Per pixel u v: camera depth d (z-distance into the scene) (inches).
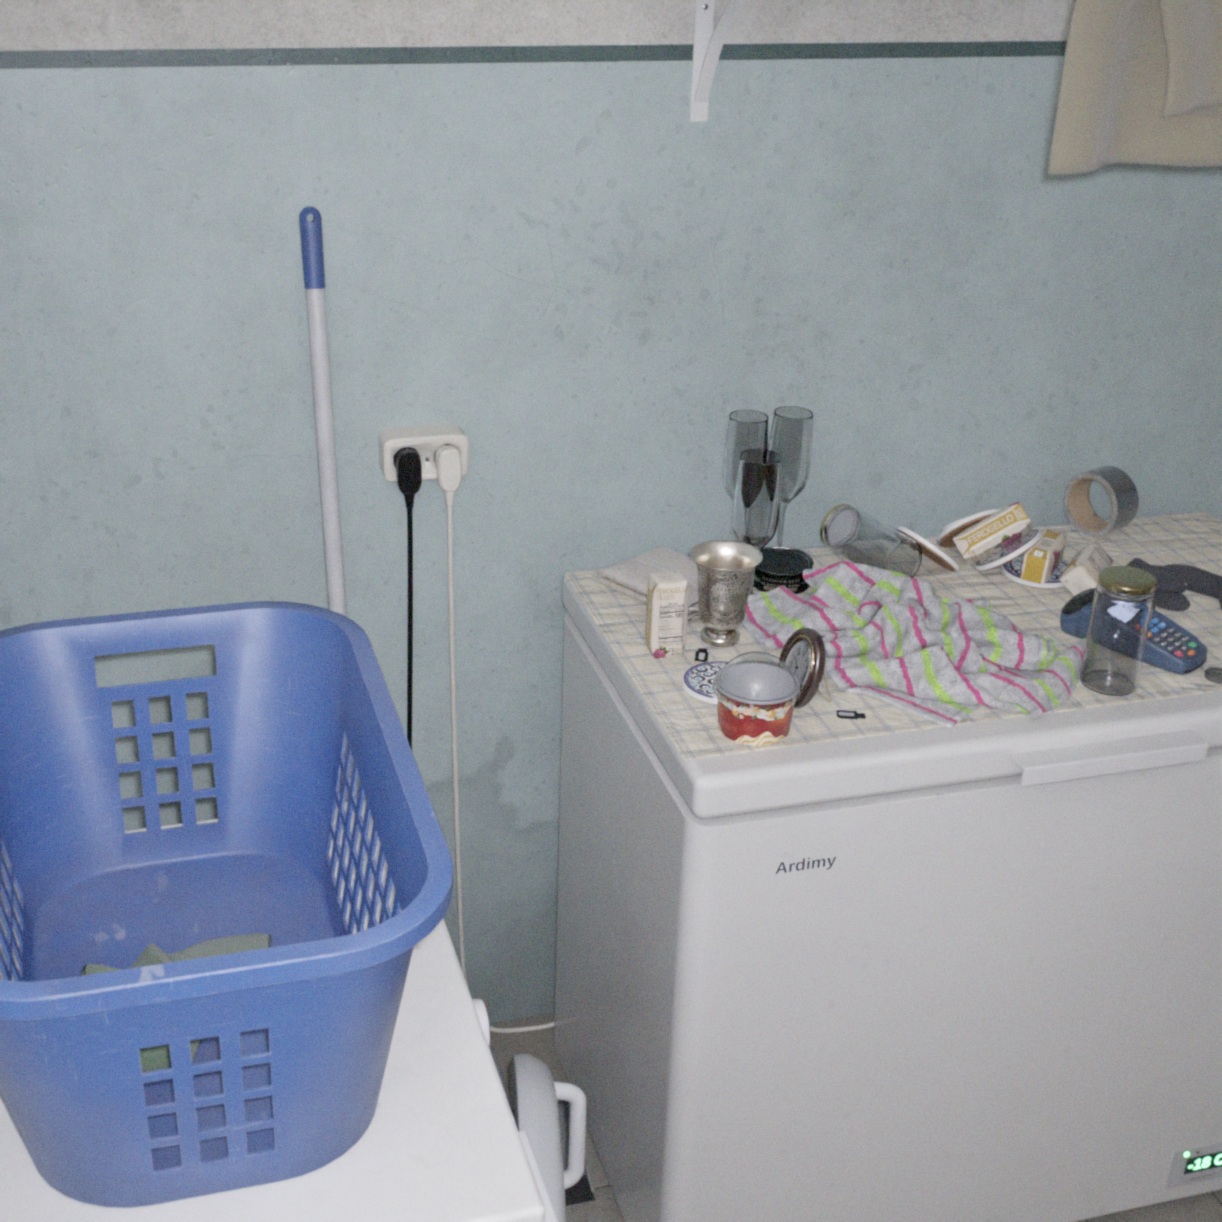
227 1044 47.07
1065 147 58.77
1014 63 90.37
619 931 86.98
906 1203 88.30
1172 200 96.76
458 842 99.27
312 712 64.15
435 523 92.37
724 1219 84.89
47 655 61.88
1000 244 94.83
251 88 79.92
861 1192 86.93
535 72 83.38
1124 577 78.70
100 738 63.36
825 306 93.41
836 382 95.66
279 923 62.33
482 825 101.87
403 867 52.17
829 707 78.41
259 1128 49.45
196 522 88.45
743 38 85.63
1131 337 99.98
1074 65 57.63
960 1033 83.93
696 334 91.93
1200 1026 88.86
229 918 62.50
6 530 85.76
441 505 92.01
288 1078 48.56
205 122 80.00
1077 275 97.11
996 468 101.28
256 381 86.11
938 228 93.31
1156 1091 90.13
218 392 85.79
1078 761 76.36
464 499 92.24
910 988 81.59
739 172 88.62
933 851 78.17
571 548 95.43
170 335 83.86
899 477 99.60
